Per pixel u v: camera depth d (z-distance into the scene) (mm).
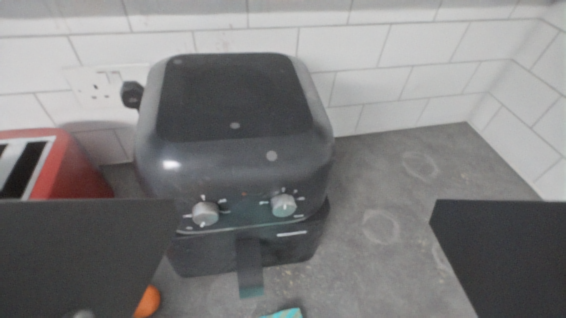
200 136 331
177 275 536
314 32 575
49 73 514
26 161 462
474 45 696
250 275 406
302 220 426
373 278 558
